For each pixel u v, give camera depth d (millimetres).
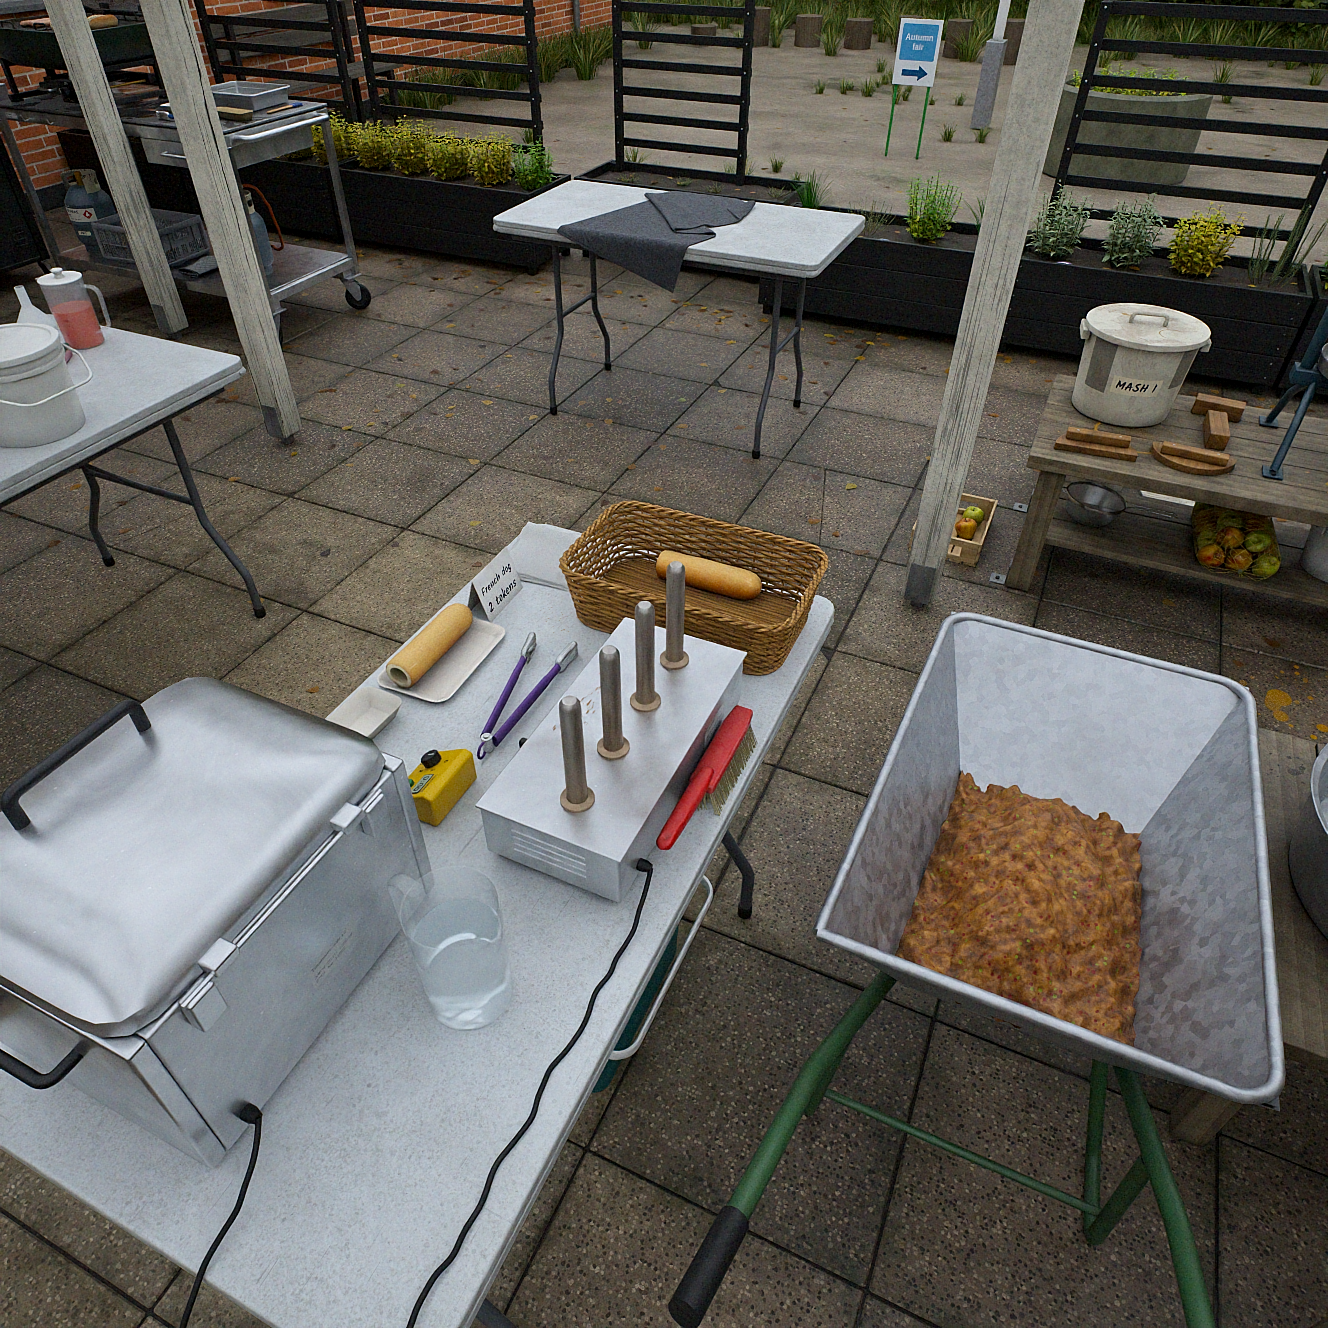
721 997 1827
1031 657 1735
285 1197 874
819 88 9158
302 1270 829
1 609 2784
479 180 5015
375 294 4833
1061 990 1362
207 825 848
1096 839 1601
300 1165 896
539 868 1133
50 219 5866
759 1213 1534
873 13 13090
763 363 4159
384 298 4788
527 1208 891
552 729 1201
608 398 3880
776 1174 1580
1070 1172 1581
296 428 3548
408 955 1068
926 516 2565
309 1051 982
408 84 5129
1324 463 2519
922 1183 1568
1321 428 2675
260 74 5488
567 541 1695
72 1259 1488
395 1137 915
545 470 3422
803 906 1986
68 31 3550
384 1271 828
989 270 2126
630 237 3126
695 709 1229
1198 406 2731
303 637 2682
